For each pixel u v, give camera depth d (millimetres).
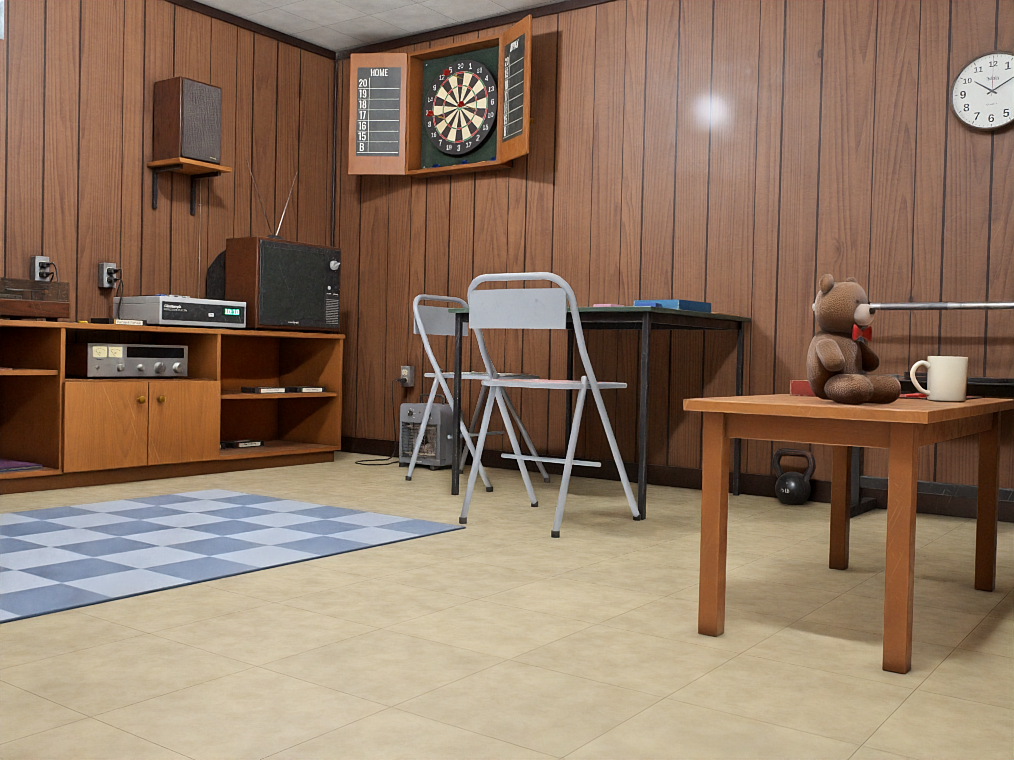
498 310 3069
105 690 1544
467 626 1956
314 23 4875
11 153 3939
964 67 3479
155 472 4025
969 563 2703
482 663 1724
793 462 3890
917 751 1377
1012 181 3434
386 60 4916
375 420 5192
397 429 5102
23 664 1659
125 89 4335
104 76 4253
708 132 4093
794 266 3884
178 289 4588
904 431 1714
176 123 4336
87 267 4218
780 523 3299
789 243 3896
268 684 1589
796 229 3879
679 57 4168
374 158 4931
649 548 2808
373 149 4931
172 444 4023
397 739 1376
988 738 1432
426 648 1804
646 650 1824
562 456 4505
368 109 4929
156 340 4460
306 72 5179
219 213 4761
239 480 4056
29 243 4010
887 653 1732
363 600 2142
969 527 3309
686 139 4151
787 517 3430
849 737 1423
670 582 2386
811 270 3845
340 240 5336
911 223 3629
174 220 4559
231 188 4814
